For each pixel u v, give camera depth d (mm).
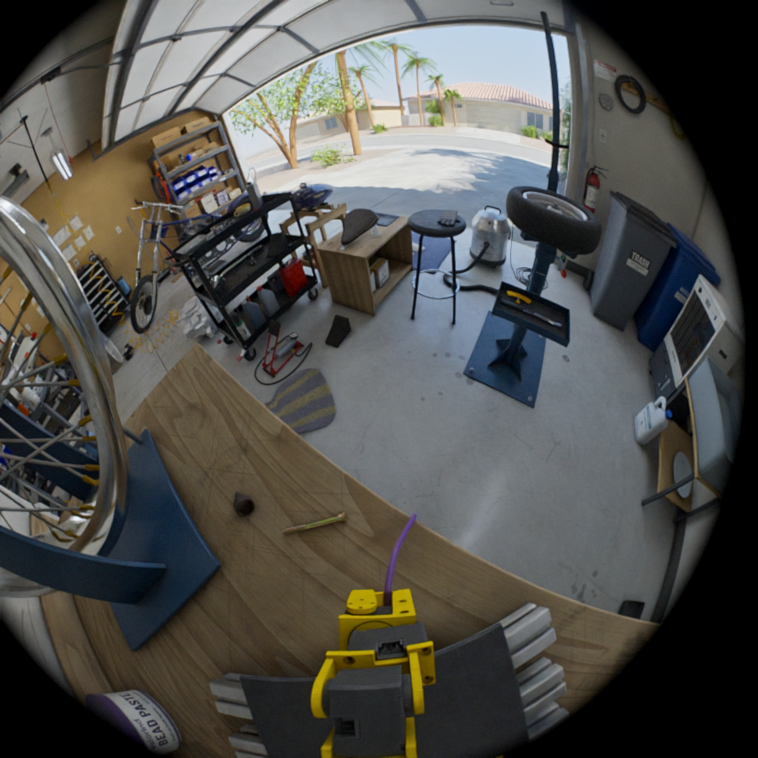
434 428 1121
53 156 734
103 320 2670
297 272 1716
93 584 104
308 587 183
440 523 847
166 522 230
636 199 623
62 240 1907
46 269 78
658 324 692
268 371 1579
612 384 879
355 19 841
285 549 212
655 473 447
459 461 989
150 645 123
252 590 185
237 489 264
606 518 522
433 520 864
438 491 935
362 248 1428
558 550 570
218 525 237
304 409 1358
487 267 1784
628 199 590
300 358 1606
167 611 153
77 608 125
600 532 502
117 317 3167
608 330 1088
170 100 1638
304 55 1413
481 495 864
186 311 1927
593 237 441
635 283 763
